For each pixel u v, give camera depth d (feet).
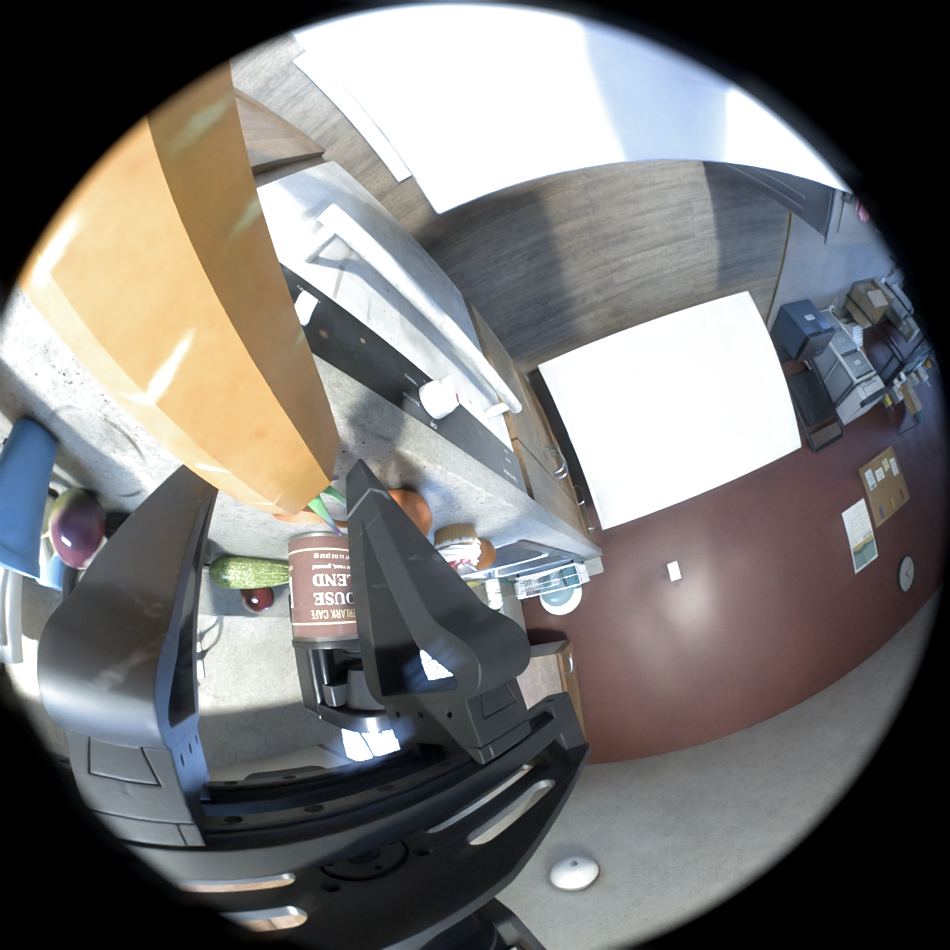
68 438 0.228
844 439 2.585
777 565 3.410
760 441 2.678
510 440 2.093
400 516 0.271
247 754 1.110
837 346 2.541
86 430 0.251
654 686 4.200
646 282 2.883
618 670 4.730
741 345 2.484
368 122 0.954
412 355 1.079
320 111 0.719
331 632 0.926
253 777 0.211
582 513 4.645
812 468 3.186
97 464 0.342
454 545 1.219
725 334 2.554
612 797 2.778
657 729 3.777
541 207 2.015
